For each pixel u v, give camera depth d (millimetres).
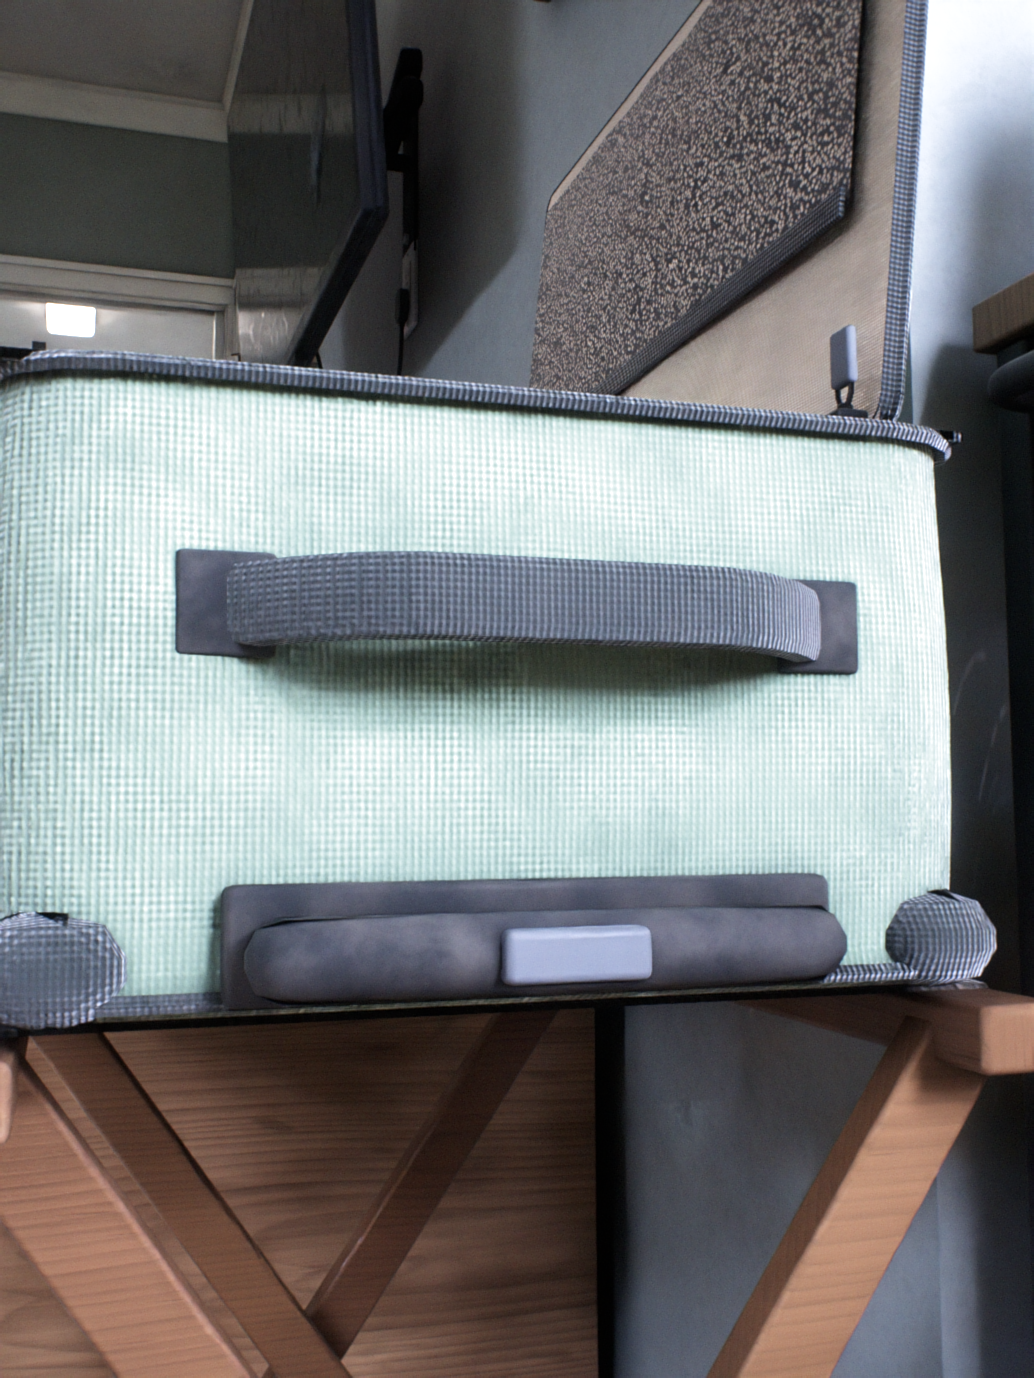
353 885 421
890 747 487
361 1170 1039
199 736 415
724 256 670
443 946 402
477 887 432
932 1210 715
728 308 669
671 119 757
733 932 430
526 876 446
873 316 543
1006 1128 726
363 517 442
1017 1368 716
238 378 428
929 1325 715
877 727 486
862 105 572
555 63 1332
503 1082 888
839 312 568
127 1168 793
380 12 2141
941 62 772
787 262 618
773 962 433
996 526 757
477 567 406
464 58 1655
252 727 421
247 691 421
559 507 459
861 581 490
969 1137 719
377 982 396
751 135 652
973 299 765
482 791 443
